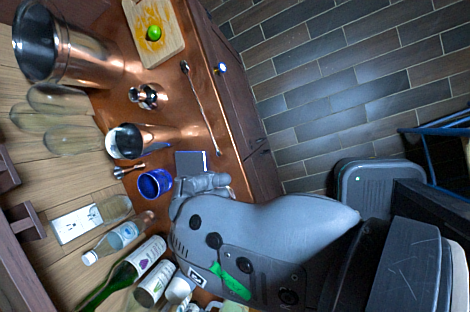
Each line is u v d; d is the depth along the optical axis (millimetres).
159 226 623
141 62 499
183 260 98
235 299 88
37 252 376
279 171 1377
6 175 237
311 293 63
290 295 65
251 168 632
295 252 64
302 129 1259
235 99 700
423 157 1072
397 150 1108
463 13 865
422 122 1034
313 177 1310
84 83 458
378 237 53
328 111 1183
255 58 1244
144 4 438
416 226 52
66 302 395
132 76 519
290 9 1109
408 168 907
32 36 406
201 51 441
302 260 63
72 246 440
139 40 466
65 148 487
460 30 885
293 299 65
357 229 62
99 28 517
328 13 1054
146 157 570
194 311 614
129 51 503
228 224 81
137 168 560
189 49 449
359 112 1128
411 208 808
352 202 1033
